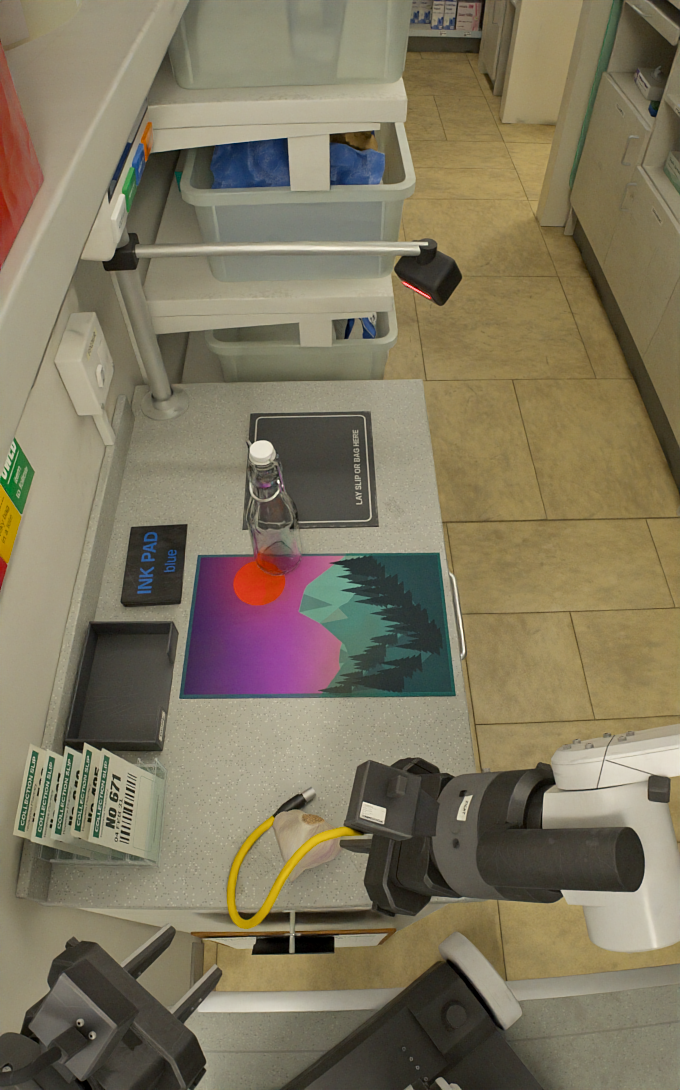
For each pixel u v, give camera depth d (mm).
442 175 3117
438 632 771
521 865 371
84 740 668
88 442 810
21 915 580
